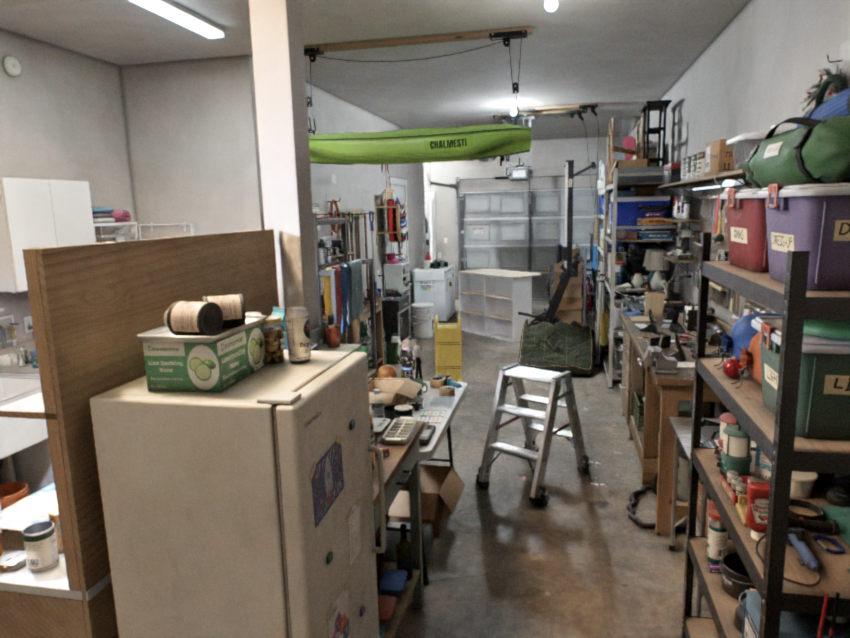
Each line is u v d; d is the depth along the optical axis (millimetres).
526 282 8620
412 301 10580
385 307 8223
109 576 1693
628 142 8086
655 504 3898
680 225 5959
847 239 1520
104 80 5090
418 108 7910
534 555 3365
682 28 4567
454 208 12518
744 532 1895
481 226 12458
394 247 9410
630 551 3380
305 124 2685
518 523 3709
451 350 6101
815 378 1570
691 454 2547
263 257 2546
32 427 3695
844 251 1529
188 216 5371
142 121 5306
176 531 1524
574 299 8106
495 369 7226
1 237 3884
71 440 1559
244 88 5068
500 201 12287
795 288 1465
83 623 1634
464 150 4463
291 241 2656
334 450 1647
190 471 1485
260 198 5235
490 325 9141
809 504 2023
